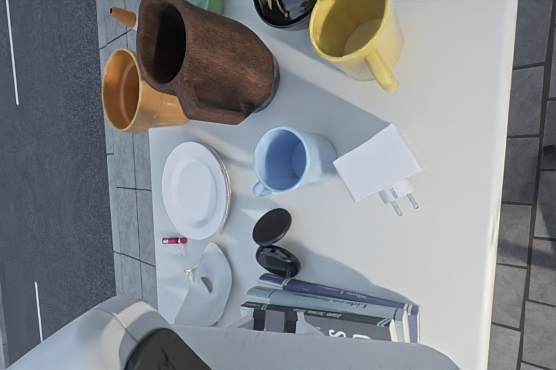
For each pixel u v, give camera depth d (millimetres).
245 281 504
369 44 250
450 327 315
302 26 326
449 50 292
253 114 458
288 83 412
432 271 320
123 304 56
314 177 326
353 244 375
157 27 338
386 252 349
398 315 303
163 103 470
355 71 300
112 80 503
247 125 468
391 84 267
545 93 764
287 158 402
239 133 480
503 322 864
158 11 326
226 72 330
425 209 319
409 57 315
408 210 330
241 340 149
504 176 830
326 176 360
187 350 59
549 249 787
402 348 152
